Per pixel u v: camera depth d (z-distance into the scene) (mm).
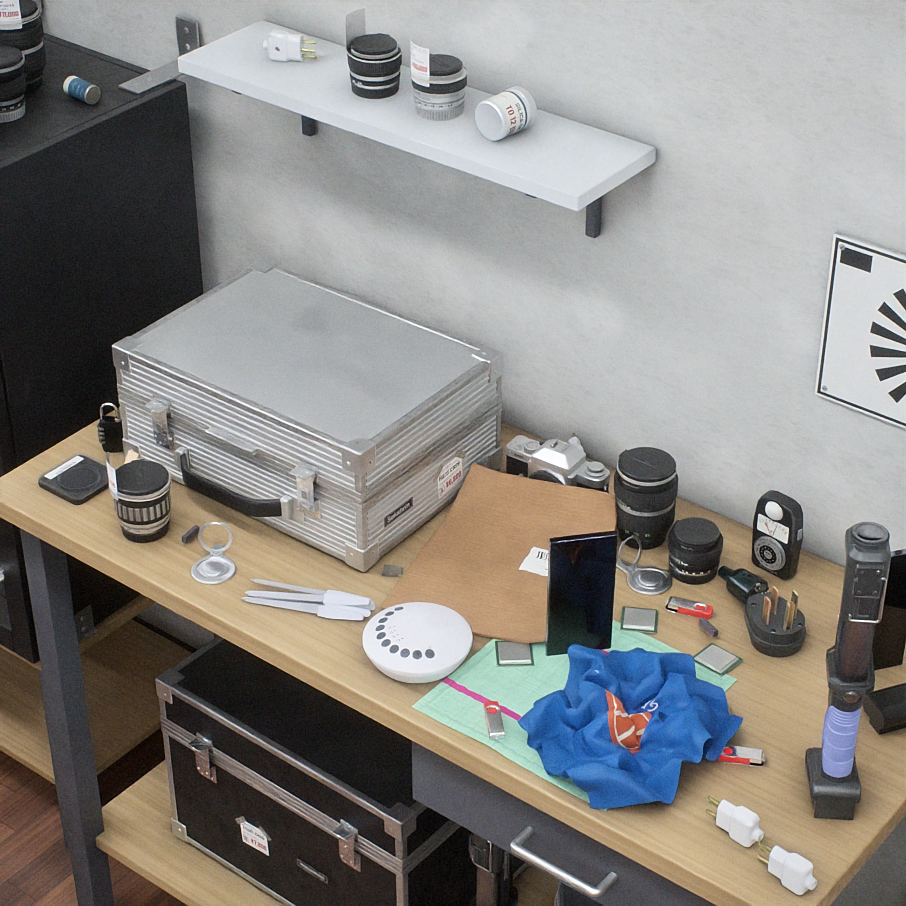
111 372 2780
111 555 2435
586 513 2451
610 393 2542
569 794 2098
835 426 2339
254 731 2644
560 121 2364
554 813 2105
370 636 2256
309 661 2273
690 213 2329
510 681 2244
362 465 2316
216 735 2698
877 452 2317
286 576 2402
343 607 2335
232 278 2645
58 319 2657
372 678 2249
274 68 2488
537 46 2358
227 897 2803
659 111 2290
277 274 2657
